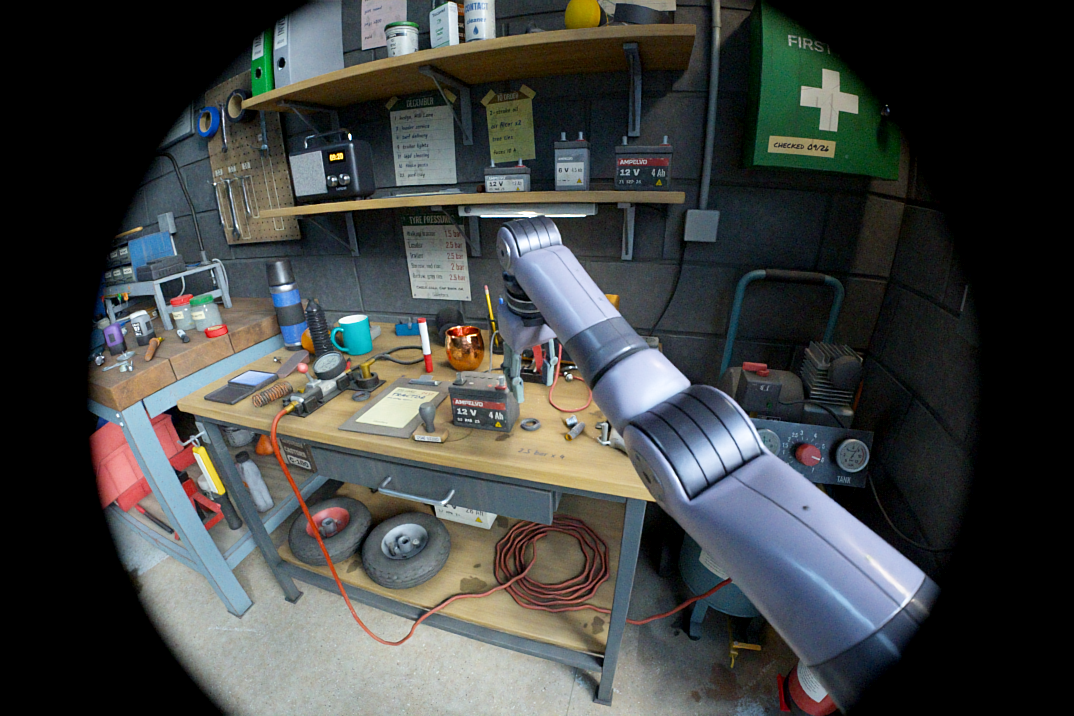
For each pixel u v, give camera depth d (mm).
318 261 1327
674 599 1227
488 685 1003
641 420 312
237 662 1004
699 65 807
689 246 997
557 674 1029
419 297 1277
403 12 897
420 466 725
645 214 992
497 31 878
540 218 461
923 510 674
